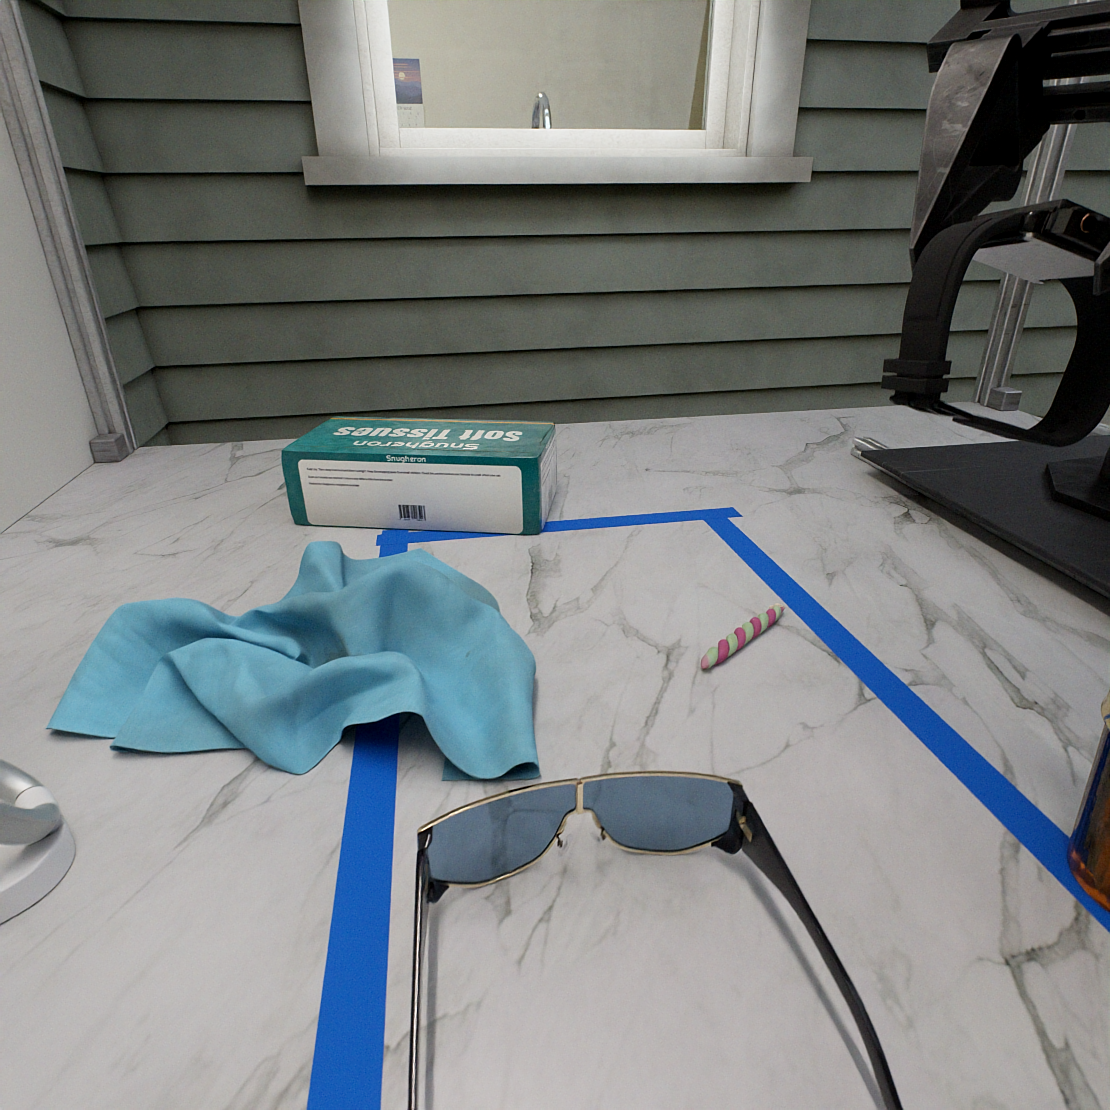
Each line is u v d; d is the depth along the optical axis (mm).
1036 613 494
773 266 1729
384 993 258
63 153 1234
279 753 358
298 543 613
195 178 1443
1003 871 302
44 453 720
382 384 1677
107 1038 245
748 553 585
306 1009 253
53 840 302
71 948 275
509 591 531
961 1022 246
